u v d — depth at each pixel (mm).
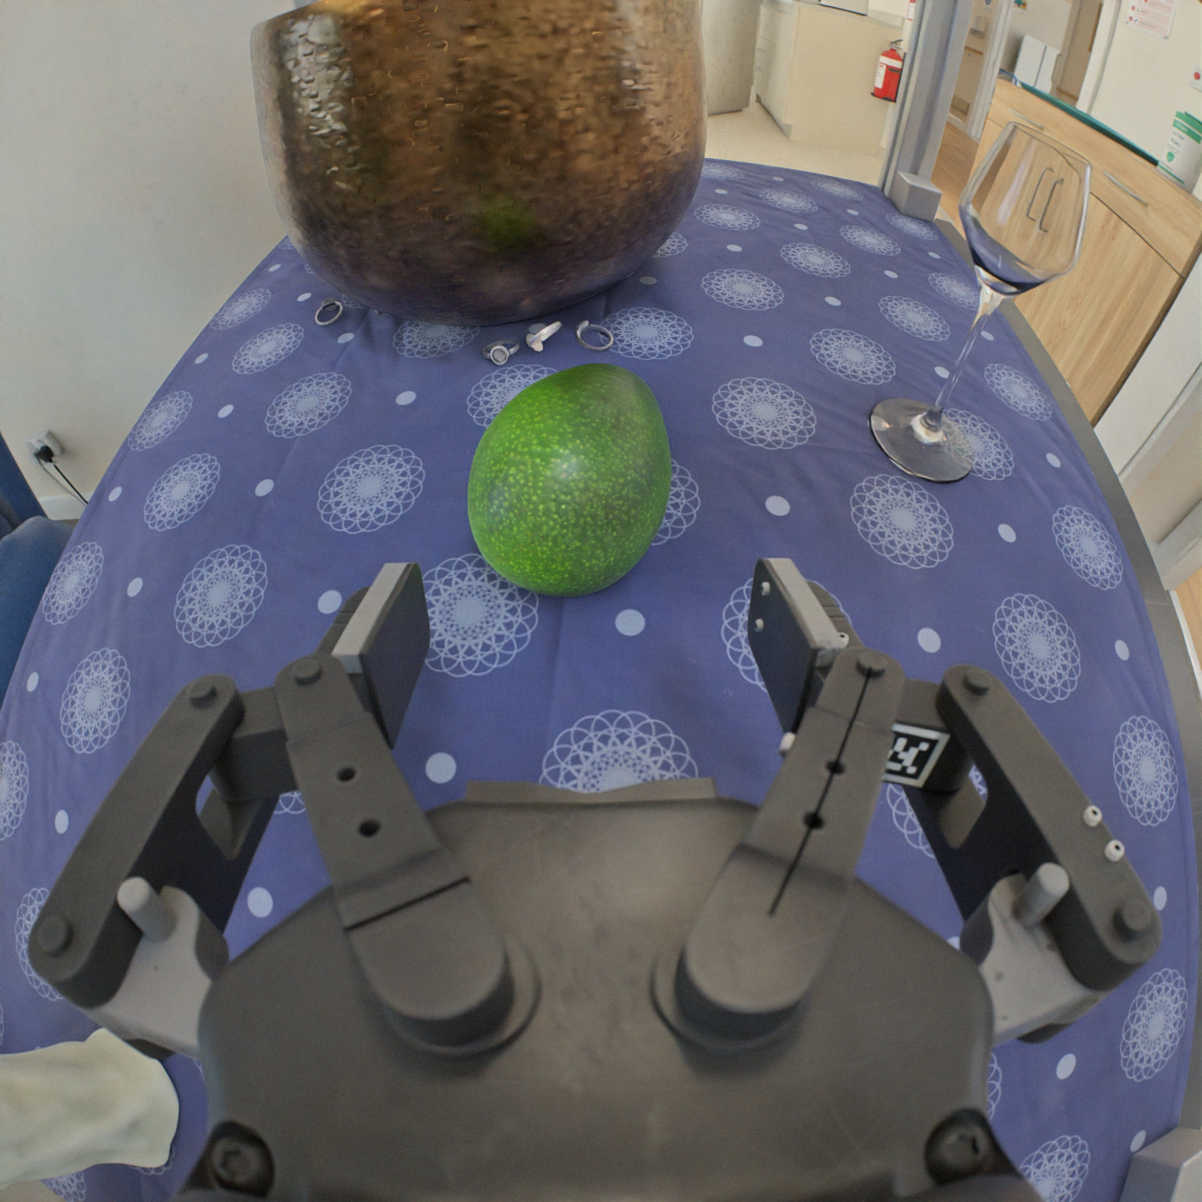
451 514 243
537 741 196
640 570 229
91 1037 120
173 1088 121
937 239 400
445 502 247
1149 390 743
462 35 137
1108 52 642
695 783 71
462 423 270
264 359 310
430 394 282
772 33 2280
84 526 251
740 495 247
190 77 386
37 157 389
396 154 175
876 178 2276
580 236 227
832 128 2409
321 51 136
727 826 64
